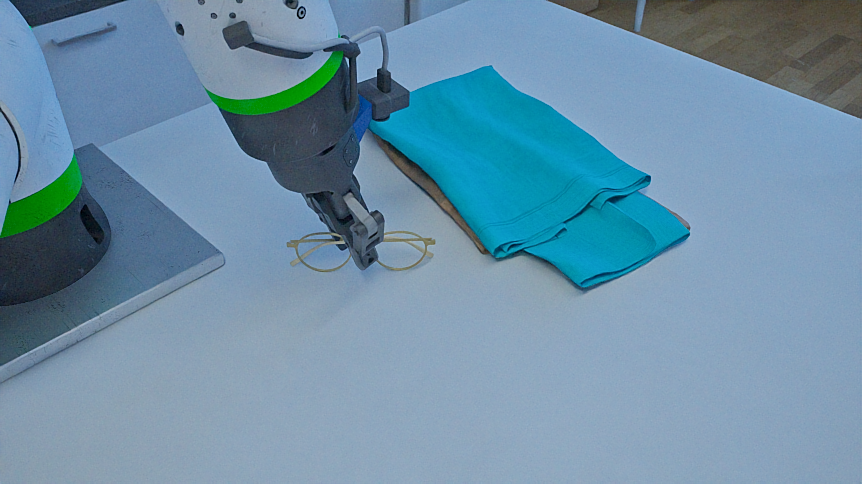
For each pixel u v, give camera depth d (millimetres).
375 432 606
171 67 1974
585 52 1116
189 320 696
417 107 925
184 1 471
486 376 651
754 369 661
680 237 770
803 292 735
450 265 758
